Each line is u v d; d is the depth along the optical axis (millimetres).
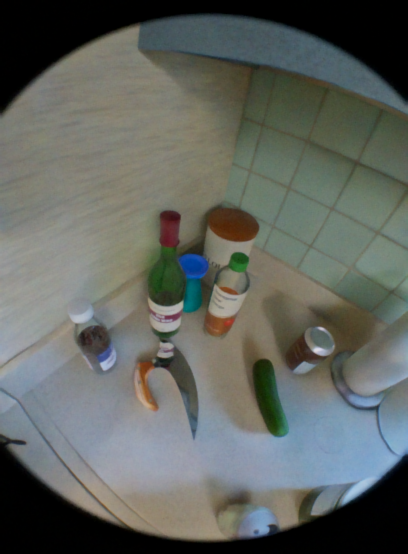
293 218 555
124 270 474
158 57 271
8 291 287
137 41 234
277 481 358
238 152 551
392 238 440
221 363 499
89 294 427
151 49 238
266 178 544
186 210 538
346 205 466
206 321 506
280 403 421
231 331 559
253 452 388
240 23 167
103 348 380
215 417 422
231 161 577
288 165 497
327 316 621
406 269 450
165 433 389
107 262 422
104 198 341
